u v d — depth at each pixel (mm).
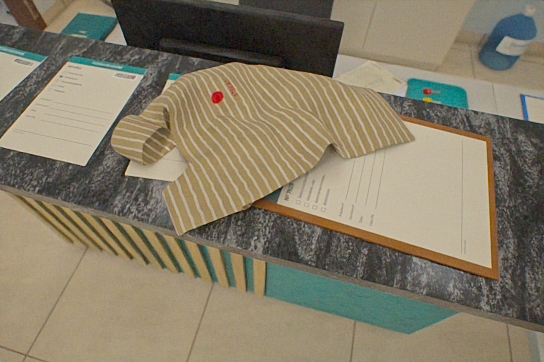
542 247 412
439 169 470
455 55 2308
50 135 498
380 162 475
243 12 598
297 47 627
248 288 1310
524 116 971
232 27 628
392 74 1068
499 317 378
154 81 567
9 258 1470
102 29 1144
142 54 606
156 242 1080
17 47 614
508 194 454
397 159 479
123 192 446
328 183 455
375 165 472
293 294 1217
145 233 1036
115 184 453
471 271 391
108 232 1158
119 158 477
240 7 603
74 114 522
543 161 486
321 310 1298
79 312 1352
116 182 455
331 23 579
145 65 589
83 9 2556
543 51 2296
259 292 1249
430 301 392
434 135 505
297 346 1298
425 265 398
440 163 476
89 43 623
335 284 1015
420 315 1049
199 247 1037
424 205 438
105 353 1272
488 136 511
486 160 480
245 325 1337
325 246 409
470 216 430
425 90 1022
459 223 424
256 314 1361
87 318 1340
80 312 1352
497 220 432
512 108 994
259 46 647
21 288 1400
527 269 397
